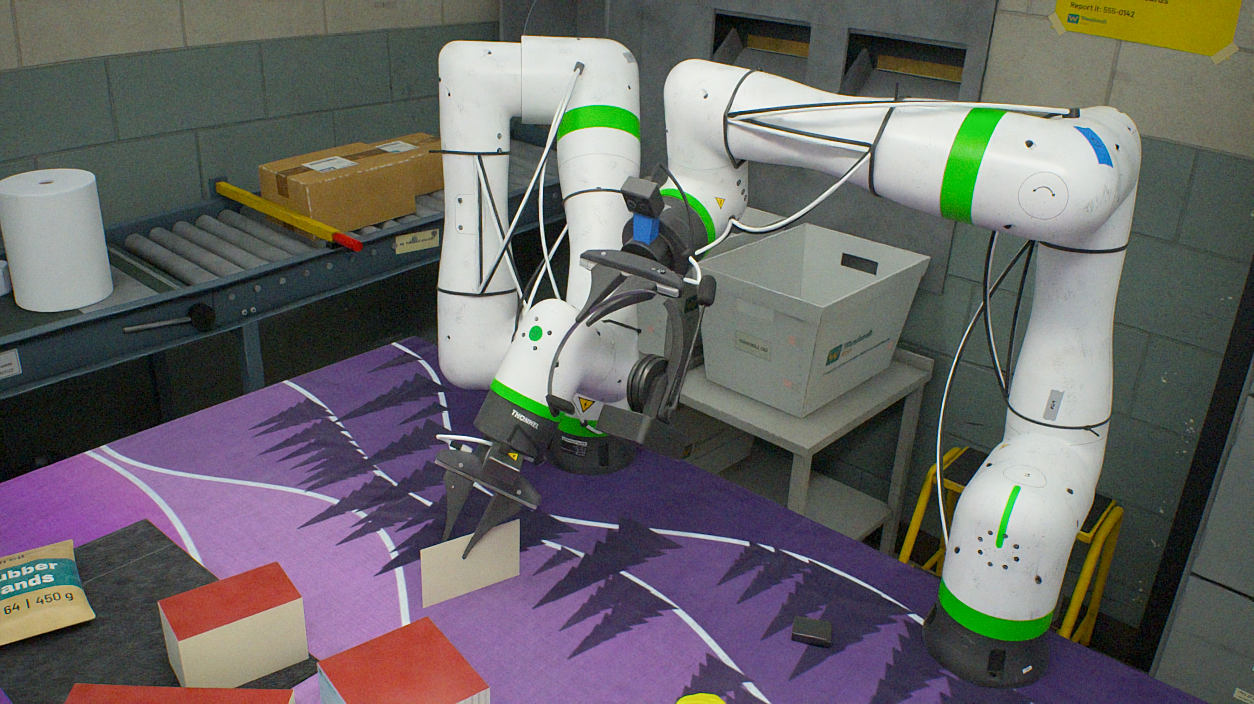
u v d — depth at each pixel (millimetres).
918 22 2337
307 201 2385
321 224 2358
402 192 2571
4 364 1892
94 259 2060
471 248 1529
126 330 2038
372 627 1301
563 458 1651
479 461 1308
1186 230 2090
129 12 2395
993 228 1108
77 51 2334
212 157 2667
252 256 2343
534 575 1409
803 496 2250
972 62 2281
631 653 1278
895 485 2679
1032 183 1043
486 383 1588
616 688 1222
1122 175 1059
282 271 2278
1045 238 1077
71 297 2041
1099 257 1224
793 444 2194
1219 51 1949
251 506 1531
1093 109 1147
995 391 2479
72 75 2343
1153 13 2011
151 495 1545
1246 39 1910
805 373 2228
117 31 2388
